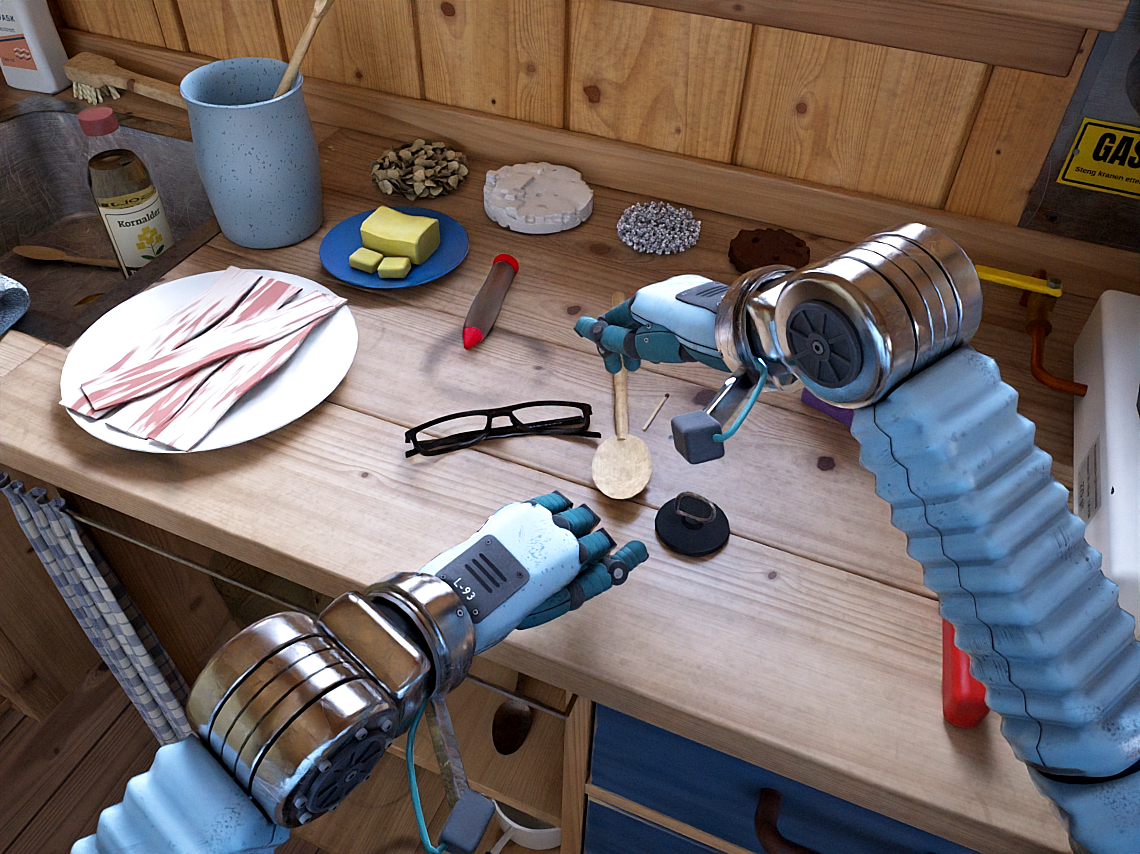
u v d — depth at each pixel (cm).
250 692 35.1
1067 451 66.0
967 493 36.2
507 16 86.8
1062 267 79.5
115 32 108.5
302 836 119.8
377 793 123.8
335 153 97.8
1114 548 49.9
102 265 105.9
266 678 35.4
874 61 76.1
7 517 123.1
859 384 37.2
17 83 107.8
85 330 73.9
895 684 51.6
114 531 68.9
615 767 65.9
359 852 118.0
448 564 44.5
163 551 67.6
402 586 41.3
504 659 54.8
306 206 82.3
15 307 74.8
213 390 65.9
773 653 53.0
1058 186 76.2
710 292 48.7
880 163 81.7
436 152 94.9
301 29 97.5
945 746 48.8
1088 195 75.7
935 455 36.3
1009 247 80.3
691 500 60.8
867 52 75.8
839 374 37.8
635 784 66.4
